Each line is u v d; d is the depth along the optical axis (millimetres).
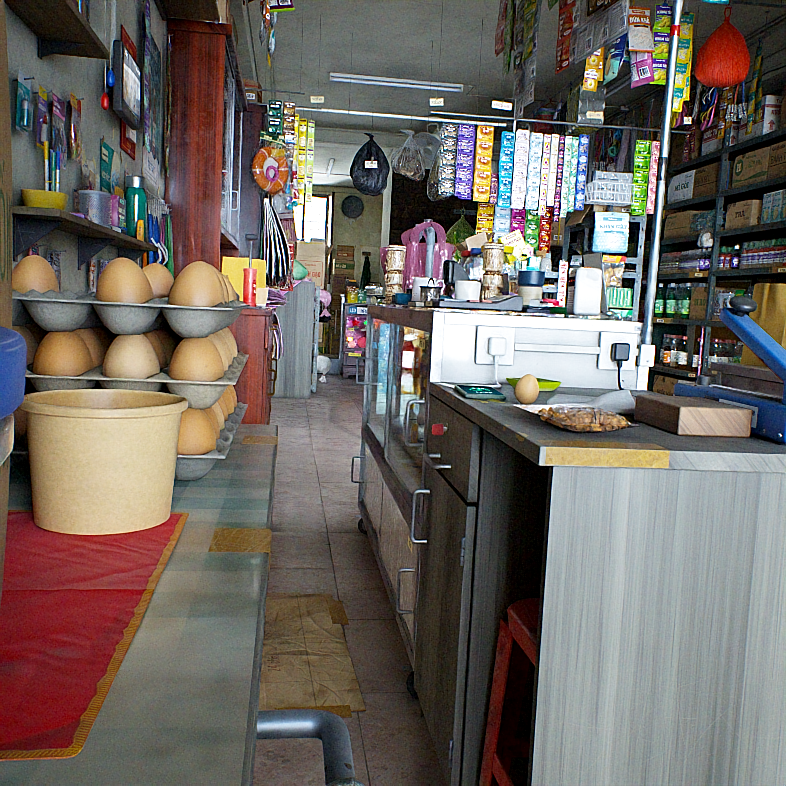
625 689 1070
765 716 1100
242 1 5056
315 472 4413
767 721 1101
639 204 5510
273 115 5590
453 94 7970
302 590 2627
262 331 3964
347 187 13657
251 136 5351
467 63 6942
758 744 1103
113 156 2726
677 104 4959
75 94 2243
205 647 343
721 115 5991
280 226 5415
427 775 1641
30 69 1861
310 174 6057
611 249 5466
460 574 1432
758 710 1097
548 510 1037
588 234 9961
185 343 631
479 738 1444
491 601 1420
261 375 3986
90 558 442
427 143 9034
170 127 3741
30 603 377
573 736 1068
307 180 6050
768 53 5973
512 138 5361
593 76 4875
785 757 1110
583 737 1070
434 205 10187
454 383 1781
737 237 6662
